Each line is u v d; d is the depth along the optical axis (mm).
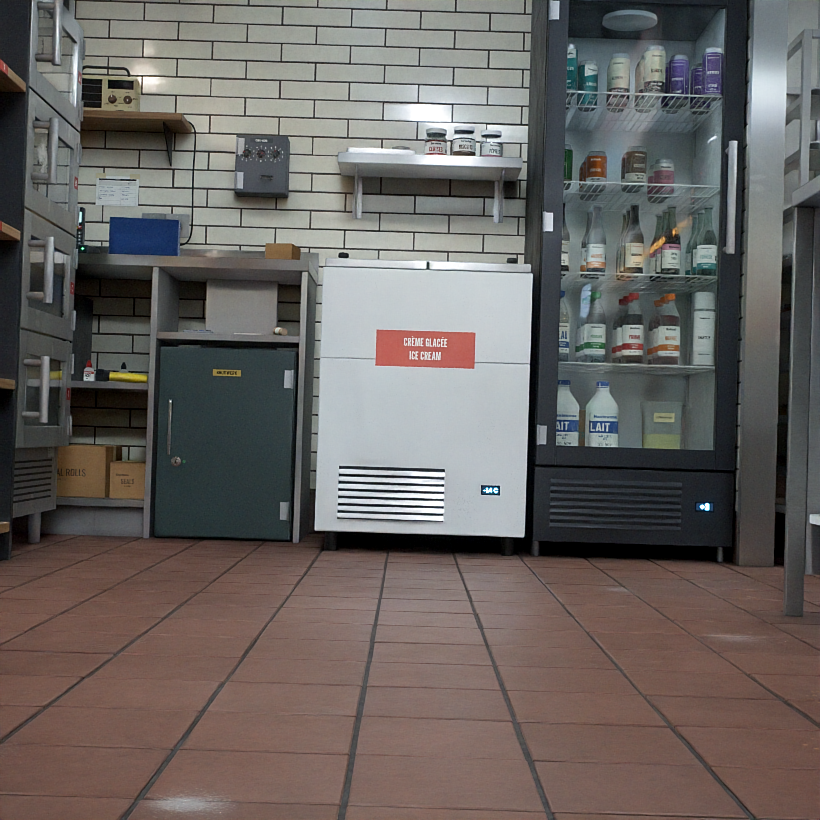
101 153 4630
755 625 2629
